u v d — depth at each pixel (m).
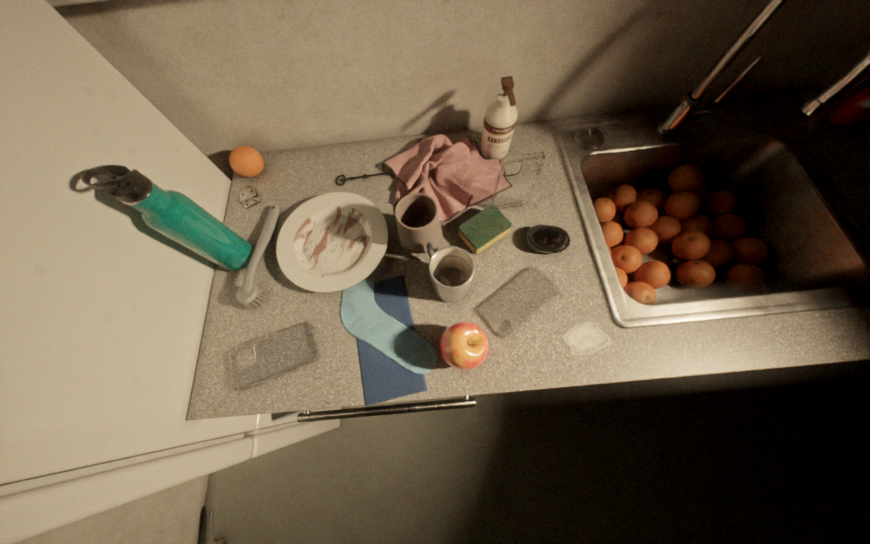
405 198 0.551
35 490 0.341
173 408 0.518
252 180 0.727
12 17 0.358
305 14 0.498
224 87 0.600
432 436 1.311
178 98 0.613
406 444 1.306
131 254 0.472
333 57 0.564
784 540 1.115
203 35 0.514
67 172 0.398
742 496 1.170
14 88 0.354
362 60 0.574
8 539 0.314
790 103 0.711
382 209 0.674
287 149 0.760
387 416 1.351
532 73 0.627
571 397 1.333
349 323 0.580
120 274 0.452
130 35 0.505
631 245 0.740
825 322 0.531
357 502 1.240
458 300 0.578
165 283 0.527
